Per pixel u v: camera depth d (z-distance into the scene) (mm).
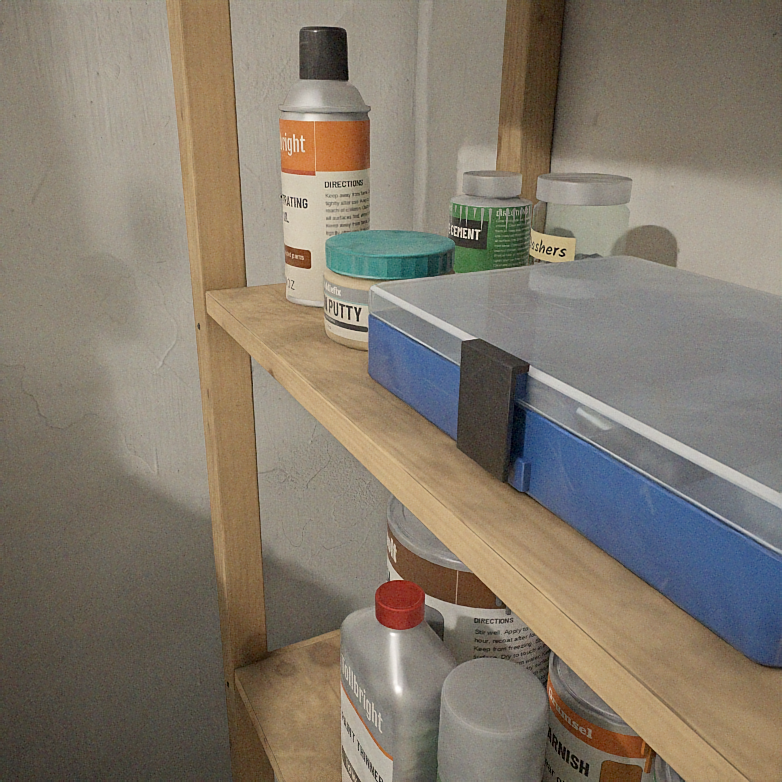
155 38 781
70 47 751
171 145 822
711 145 570
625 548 267
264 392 971
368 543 1132
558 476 294
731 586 228
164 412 919
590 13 656
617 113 646
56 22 739
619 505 266
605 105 657
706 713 210
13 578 904
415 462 344
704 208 584
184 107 570
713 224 579
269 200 890
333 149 534
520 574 269
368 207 572
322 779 640
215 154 585
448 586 610
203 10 549
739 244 562
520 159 711
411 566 629
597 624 243
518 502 313
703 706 212
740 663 228
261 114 854
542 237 548
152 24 776
